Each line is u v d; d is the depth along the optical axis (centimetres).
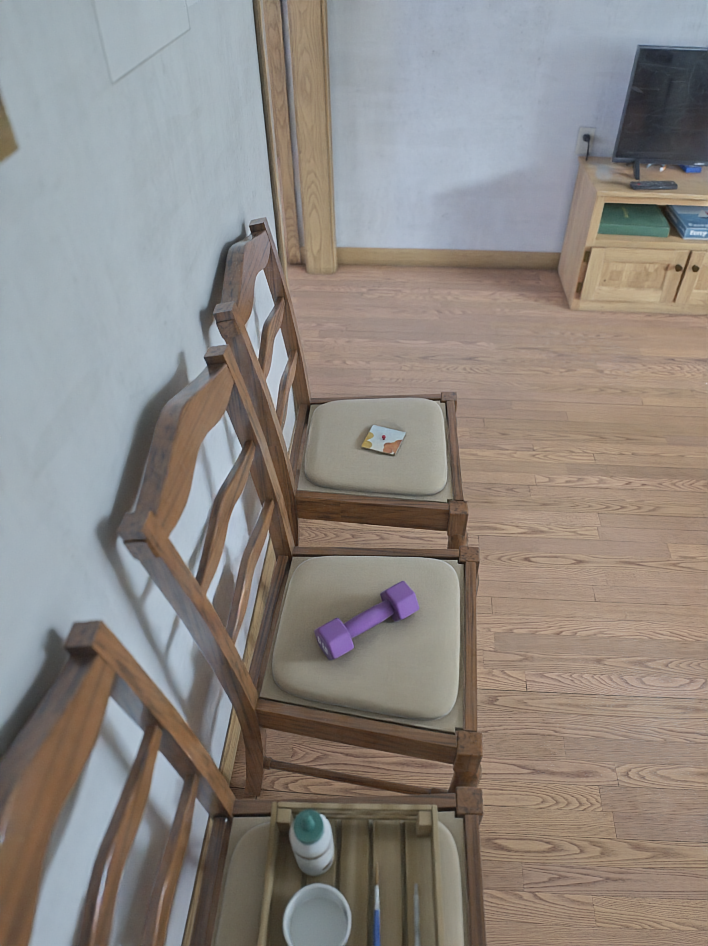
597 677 164.6
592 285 282.9
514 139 281.5
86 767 78.0
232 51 127.5
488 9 247.8
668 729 154.2
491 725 156.1
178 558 85.3
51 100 63.9
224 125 124.9
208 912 90.5
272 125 160.0
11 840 52.0
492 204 302.6
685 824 138.5
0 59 55.2
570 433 232.8
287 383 149.9
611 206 284.7
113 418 82.6
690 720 155.6
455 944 85.4
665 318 288.4
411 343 275.8
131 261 85.7
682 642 171.2
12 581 61.6
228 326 116.0
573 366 262.4
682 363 263.2
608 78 261.3
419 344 275.2
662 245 269.5
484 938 87.7
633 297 285.3
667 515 203.8
